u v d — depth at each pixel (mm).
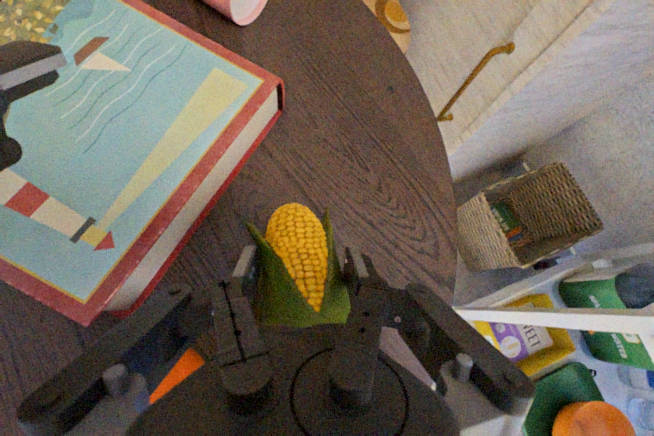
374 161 243
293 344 90
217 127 186
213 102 190
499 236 659
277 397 71
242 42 257
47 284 147
